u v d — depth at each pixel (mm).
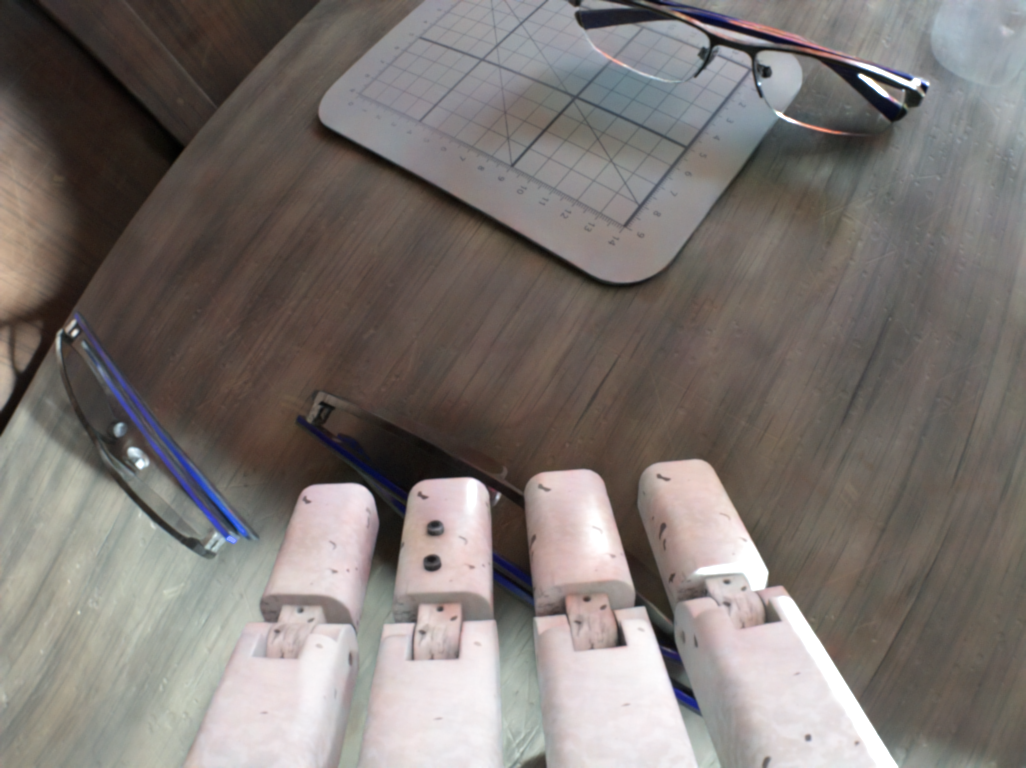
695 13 203
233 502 205
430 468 194
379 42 268
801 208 197
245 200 253
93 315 256
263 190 253
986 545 148
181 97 277
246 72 310
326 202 241
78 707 190
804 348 181
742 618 75
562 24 246
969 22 210
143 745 179
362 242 230
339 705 68
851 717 53
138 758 178
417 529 93
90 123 243
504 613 174
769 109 210
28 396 251
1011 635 138
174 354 234
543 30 247
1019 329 166
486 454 192
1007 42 203
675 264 200
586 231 208
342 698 70
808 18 226
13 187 224
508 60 244
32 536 222
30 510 227
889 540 157
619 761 53
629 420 186
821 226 193
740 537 88
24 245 241
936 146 194
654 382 188
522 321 204
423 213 228
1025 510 148
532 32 248
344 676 73
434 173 230
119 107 253
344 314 220
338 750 64
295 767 52
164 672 188
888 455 165
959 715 134
